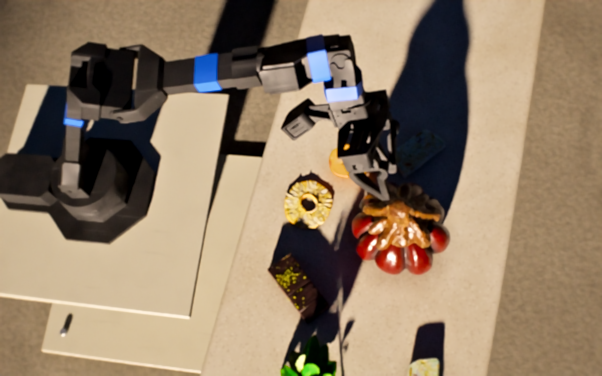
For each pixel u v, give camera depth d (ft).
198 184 4.211
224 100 4.393
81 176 3.872
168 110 4.418
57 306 5.558
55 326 5.501
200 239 4.085
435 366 3.357
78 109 3.143
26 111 4.552
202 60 2.980
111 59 3.041
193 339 5.330
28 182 4.160
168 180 4.245
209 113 4.374
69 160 3.678
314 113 3.082
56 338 5.465
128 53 3.076
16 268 4.164
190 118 4.378
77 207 3.965
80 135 3.606
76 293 4.061
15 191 4.149
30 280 4.126
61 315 5.527
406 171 3.729
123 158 4.304
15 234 4.245
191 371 5.272
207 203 4.160
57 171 4.057
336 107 2.931
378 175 3.016
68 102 3.054
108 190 3.971
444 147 3.793
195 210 4.154
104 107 2.962
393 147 3.253
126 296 4.017
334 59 2.805
